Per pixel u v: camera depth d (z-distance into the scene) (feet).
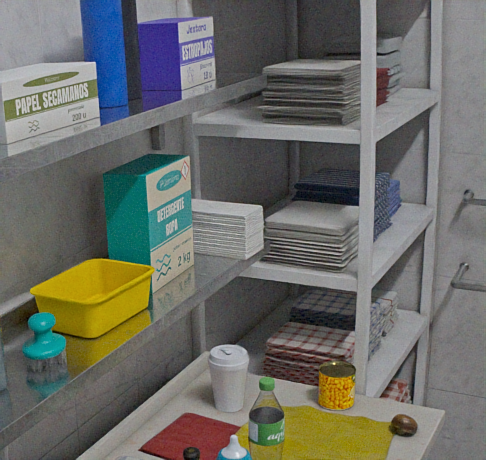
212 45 5.739
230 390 6.386
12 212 5.148
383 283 8.672
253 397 6.667
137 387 6.738
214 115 6.929
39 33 5.093
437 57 7.449
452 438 8.809
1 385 4.517
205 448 5.987
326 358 6.934
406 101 7.041
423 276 8.274
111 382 6.399
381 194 7.260
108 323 5.025
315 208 6.896
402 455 5.686
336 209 6.823
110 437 6.047
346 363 6.436
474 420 8.597
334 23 7.998
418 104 6.945
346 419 6.185
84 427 6.182
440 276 8.295
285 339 7.219
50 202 5.445
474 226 7.925
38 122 4.260
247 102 7.468
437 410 6.195
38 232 5.390
